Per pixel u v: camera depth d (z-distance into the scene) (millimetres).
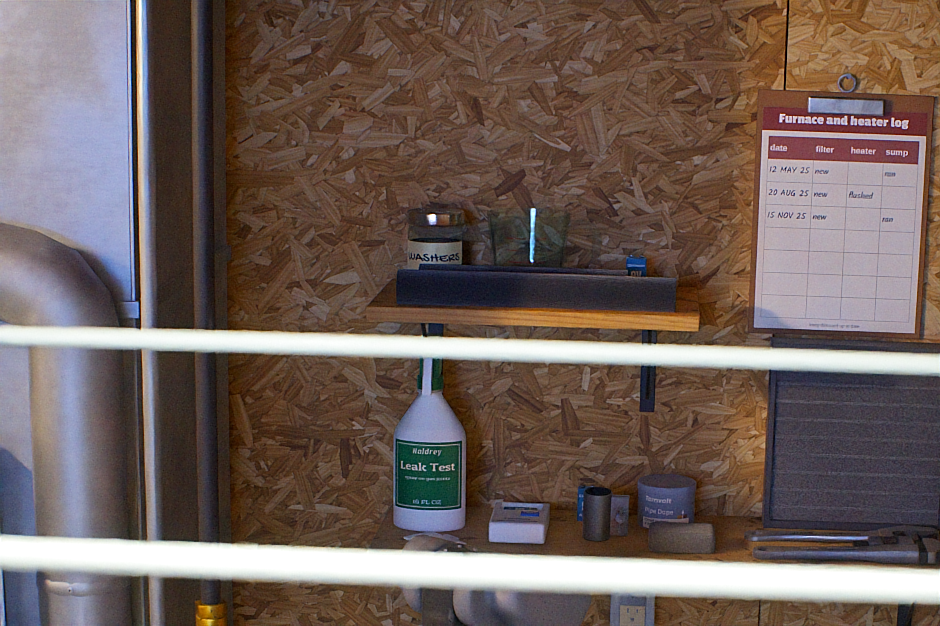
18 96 2027
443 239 2549
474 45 2527
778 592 319
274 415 2658
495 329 2618
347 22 2525
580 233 2582
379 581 322
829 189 2550
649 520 2581
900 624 2692
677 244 2581
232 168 2577
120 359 2032
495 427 2651
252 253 2604
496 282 2377
